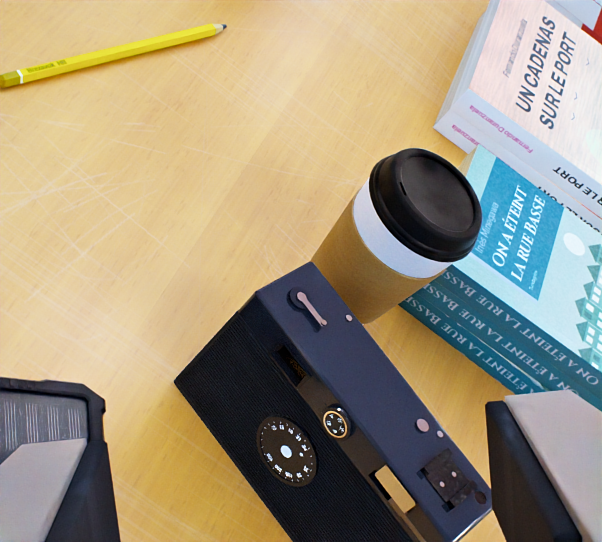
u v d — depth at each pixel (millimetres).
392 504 566
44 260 634
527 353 736
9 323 603
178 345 648
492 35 879
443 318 742
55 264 636
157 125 726
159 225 686
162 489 597
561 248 770
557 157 845
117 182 687
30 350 601
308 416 581
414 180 645
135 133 714
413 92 872
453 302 730
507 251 741
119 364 623
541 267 750
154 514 587
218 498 610
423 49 907
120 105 720
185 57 770
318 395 572
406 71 881
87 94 711
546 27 922
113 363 621
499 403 121
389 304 680
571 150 853
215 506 607
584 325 741
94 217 665
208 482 612
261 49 812
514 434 113
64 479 111
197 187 716
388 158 656
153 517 586
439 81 896
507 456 111
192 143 733
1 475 114
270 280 706
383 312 692
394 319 741
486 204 755
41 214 648
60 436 570
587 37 945
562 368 734
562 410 116
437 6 947
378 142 823
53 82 703
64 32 728
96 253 653
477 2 980
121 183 688
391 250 642
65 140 684
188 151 728
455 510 564
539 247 759
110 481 122
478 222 653
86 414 583
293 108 797
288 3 854
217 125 752
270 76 802
